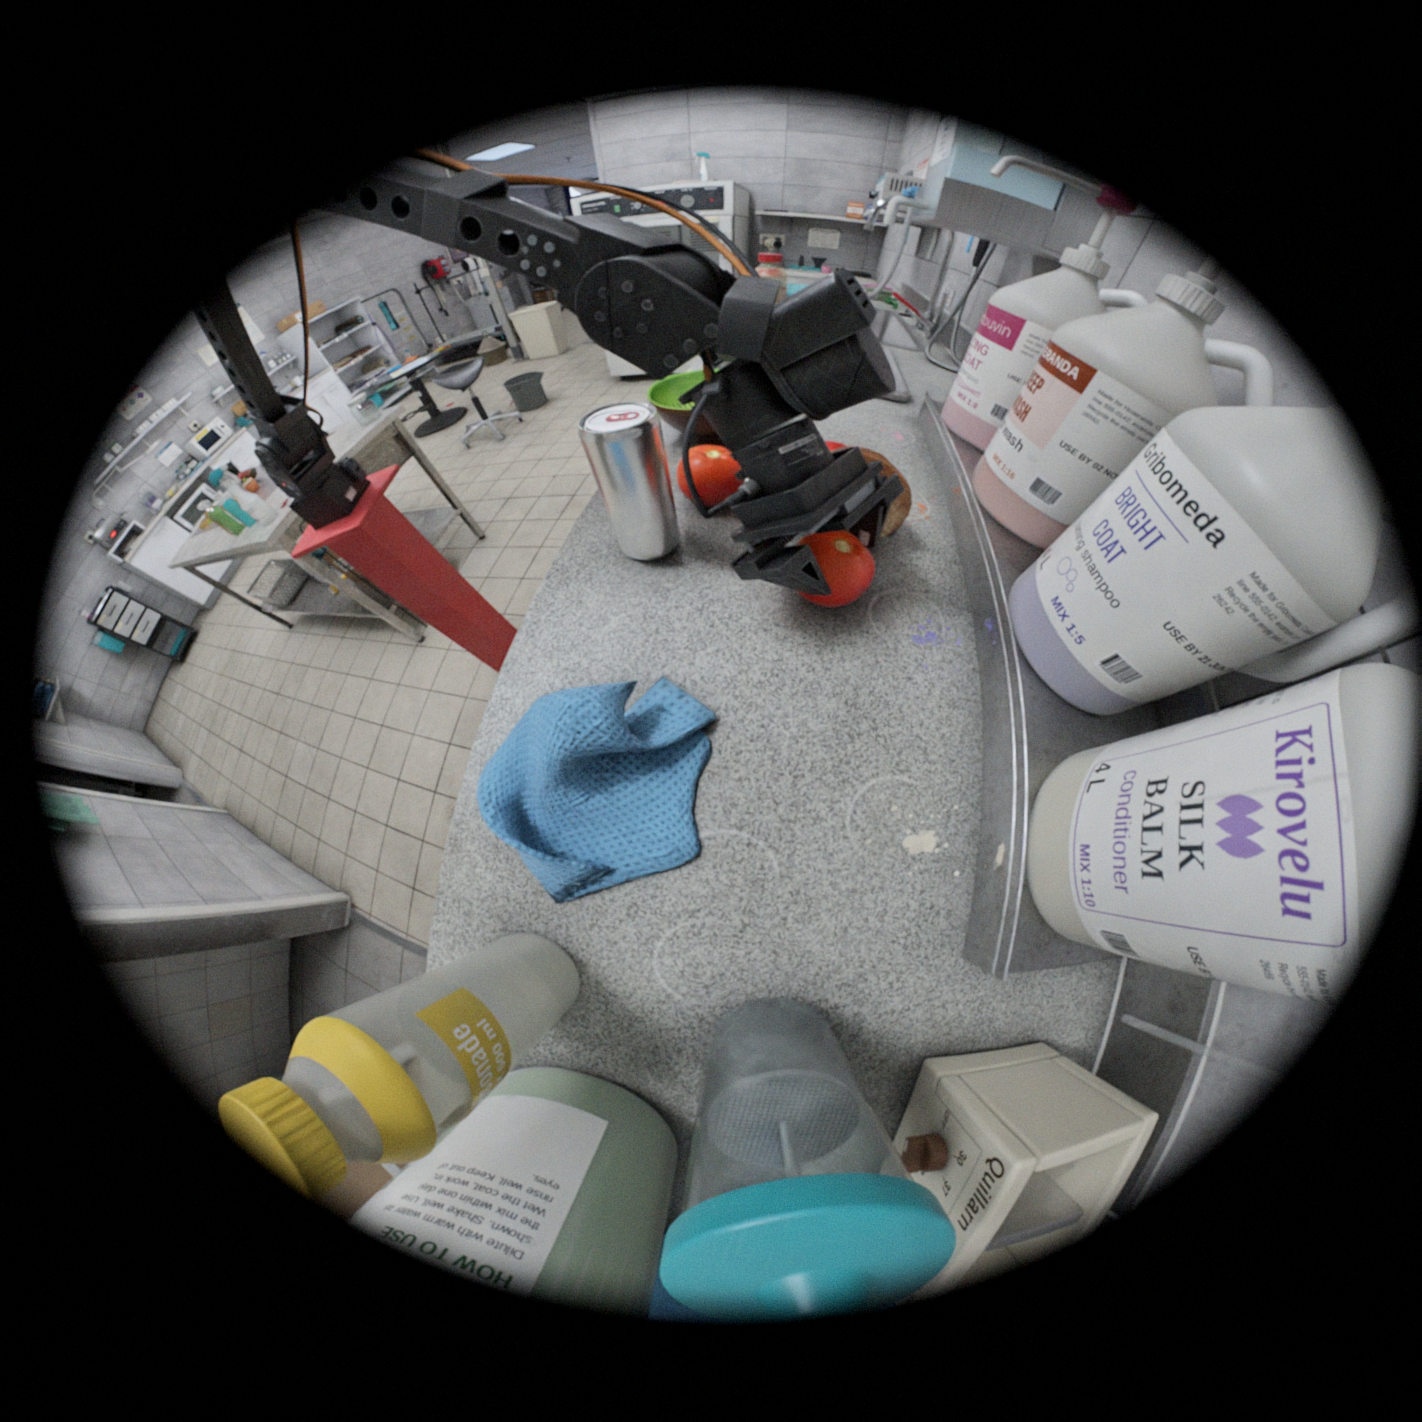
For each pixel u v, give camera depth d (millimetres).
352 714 1225
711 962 215
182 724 1206
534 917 224
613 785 246
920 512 358
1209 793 87
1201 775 94
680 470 308
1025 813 198
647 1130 142
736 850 243
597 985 207
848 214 977
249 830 1010
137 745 947
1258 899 53
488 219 64
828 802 254
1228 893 65
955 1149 98
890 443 412
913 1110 150
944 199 168
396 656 1319
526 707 280
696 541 338
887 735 270
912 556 333
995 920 191
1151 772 124
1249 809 67
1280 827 52
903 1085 171
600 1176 91
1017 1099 111
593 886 230
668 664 292
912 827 246
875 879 234
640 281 98
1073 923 152
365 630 1379
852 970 210
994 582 270
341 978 826
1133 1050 131
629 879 232
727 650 296
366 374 2139
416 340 2538
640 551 309
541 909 226
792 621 305
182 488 981
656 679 287
